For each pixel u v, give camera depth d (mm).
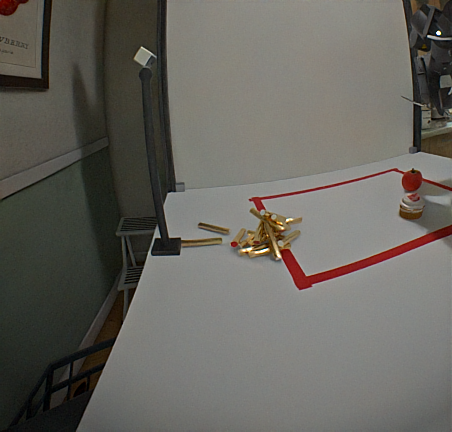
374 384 200
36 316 659
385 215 519
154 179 444
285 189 793
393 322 246
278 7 912
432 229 413
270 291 321
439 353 221
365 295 287
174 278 352
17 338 612
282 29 912
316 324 252
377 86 986
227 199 734
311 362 215
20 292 610
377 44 993
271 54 901
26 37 684
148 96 449
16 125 633
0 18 584
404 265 332
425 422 184
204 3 861
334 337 235
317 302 287
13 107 626
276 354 223
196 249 454
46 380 663
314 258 401
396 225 461
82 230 929
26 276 625
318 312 269
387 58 1002
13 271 591
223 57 868
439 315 252
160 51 805
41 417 421
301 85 919
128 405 199
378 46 994
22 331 623
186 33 846
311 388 198
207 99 854
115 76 1488
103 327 957
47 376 663
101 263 1034
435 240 378
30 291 638
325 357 218
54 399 734
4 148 584
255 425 182
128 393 205
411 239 397
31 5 704
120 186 1466
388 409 188
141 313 275
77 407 424
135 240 1462
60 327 746
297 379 204
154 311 279
